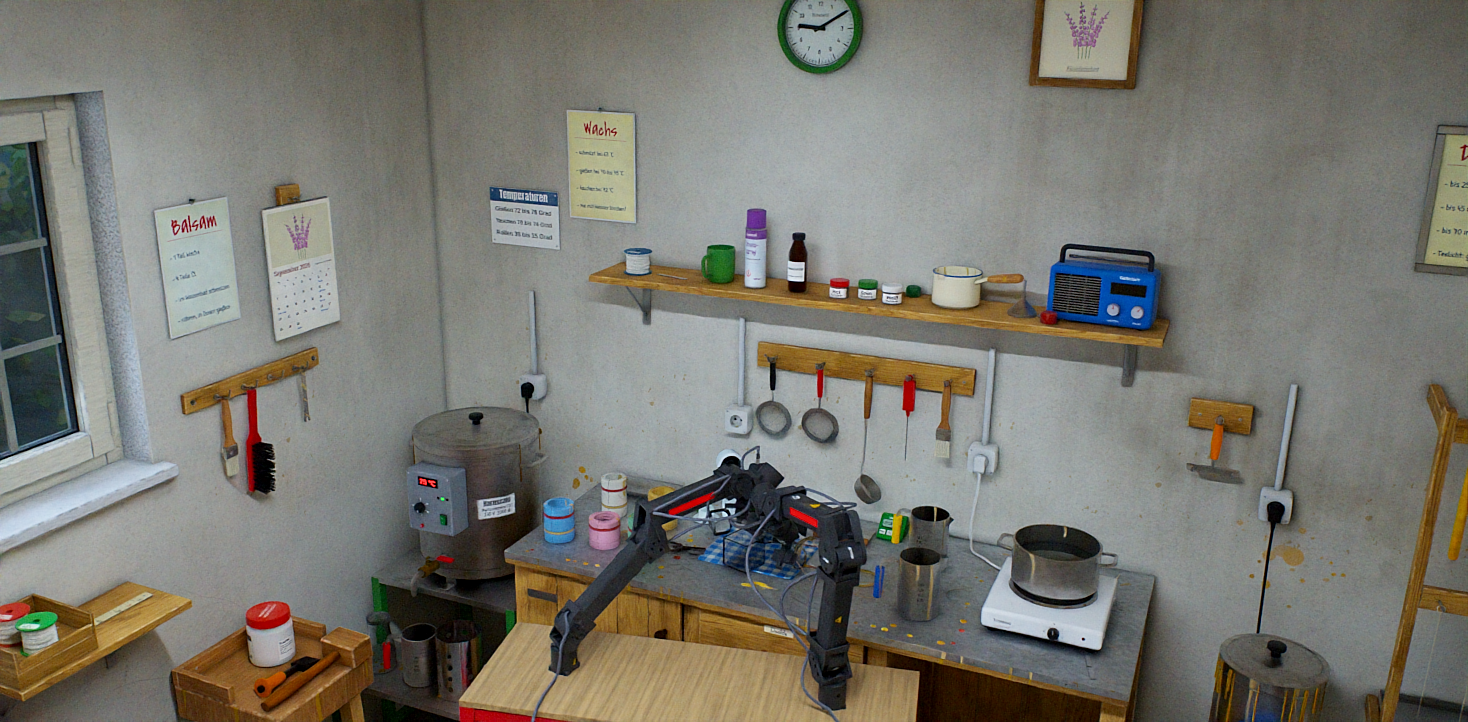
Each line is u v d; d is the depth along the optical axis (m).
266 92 3.004
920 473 3.243
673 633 3.011
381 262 3.490
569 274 3.543
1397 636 2.598
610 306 3.514
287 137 3.090
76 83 2.511
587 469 3.711
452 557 3.399
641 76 3.271
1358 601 2.856
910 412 3.206
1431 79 2.507
